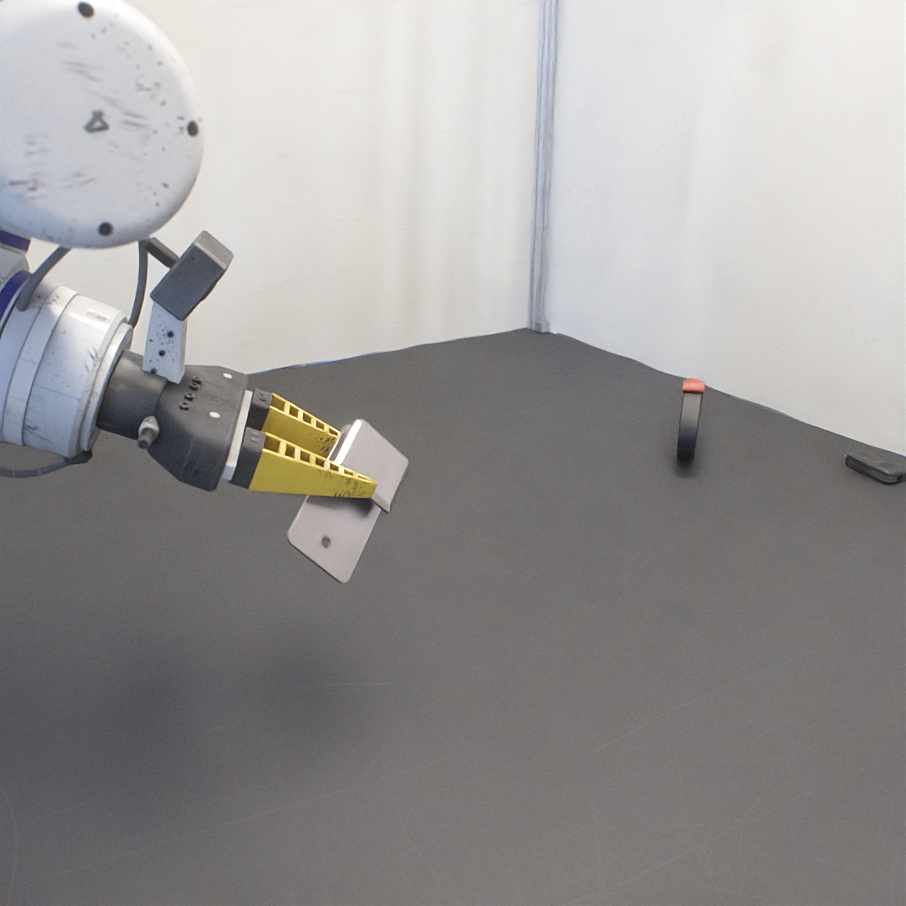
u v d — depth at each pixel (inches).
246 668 24.14
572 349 54.70
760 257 43.00
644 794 19.85
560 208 55.53
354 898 17.24
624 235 50.91
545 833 18.78
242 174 45.63
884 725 22.06
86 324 18.41
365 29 46.50
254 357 49.54
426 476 36.36
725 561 29.82
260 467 19.20
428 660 24.52
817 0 37.65
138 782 20.12
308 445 22.09
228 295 47.53
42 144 12.43
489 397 45.92
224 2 42.41
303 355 51.37
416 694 23.12
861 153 37.42
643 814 19.29
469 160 52.81
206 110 43.73
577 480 36.05
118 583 28.30
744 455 38.65
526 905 17.11
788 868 17.96
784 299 42.47
